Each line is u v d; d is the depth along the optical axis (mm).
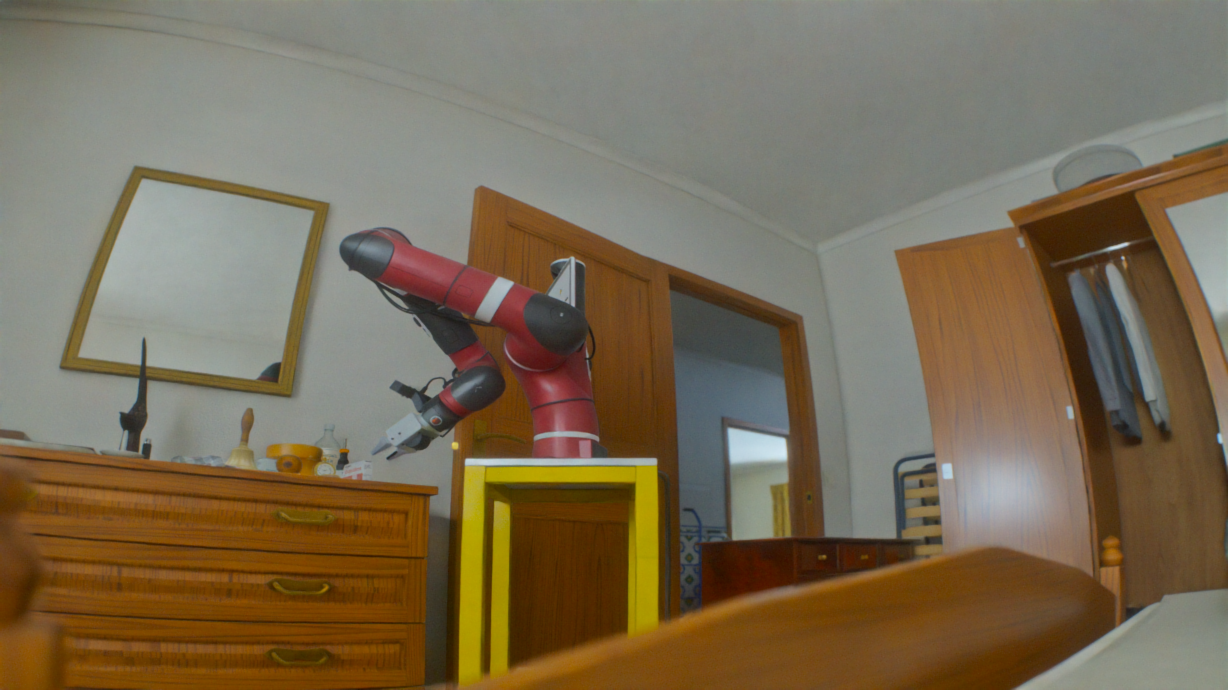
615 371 2212
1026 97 1822
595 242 2258
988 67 1707
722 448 5262
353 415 1788
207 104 1655
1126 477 1948
